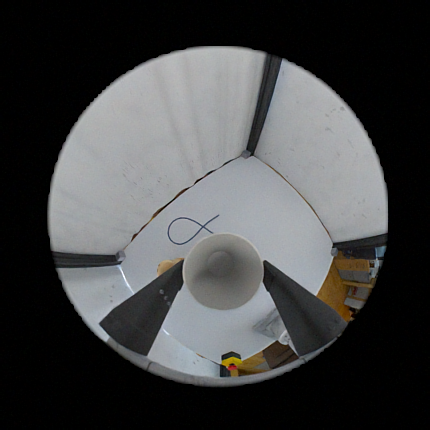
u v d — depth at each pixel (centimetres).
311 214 32.6
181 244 29.1
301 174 29.3
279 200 34.8
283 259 27.1
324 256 25.3
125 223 22.7
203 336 16.7
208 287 9.3
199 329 18.2
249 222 31.8
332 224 25.0
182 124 15.0
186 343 14.3
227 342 15.3
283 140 25.5
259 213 32.9
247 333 16.9
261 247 28.9
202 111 14.4
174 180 29.4
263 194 35.6
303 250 27.5
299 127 16.0
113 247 22.2
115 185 13.5
